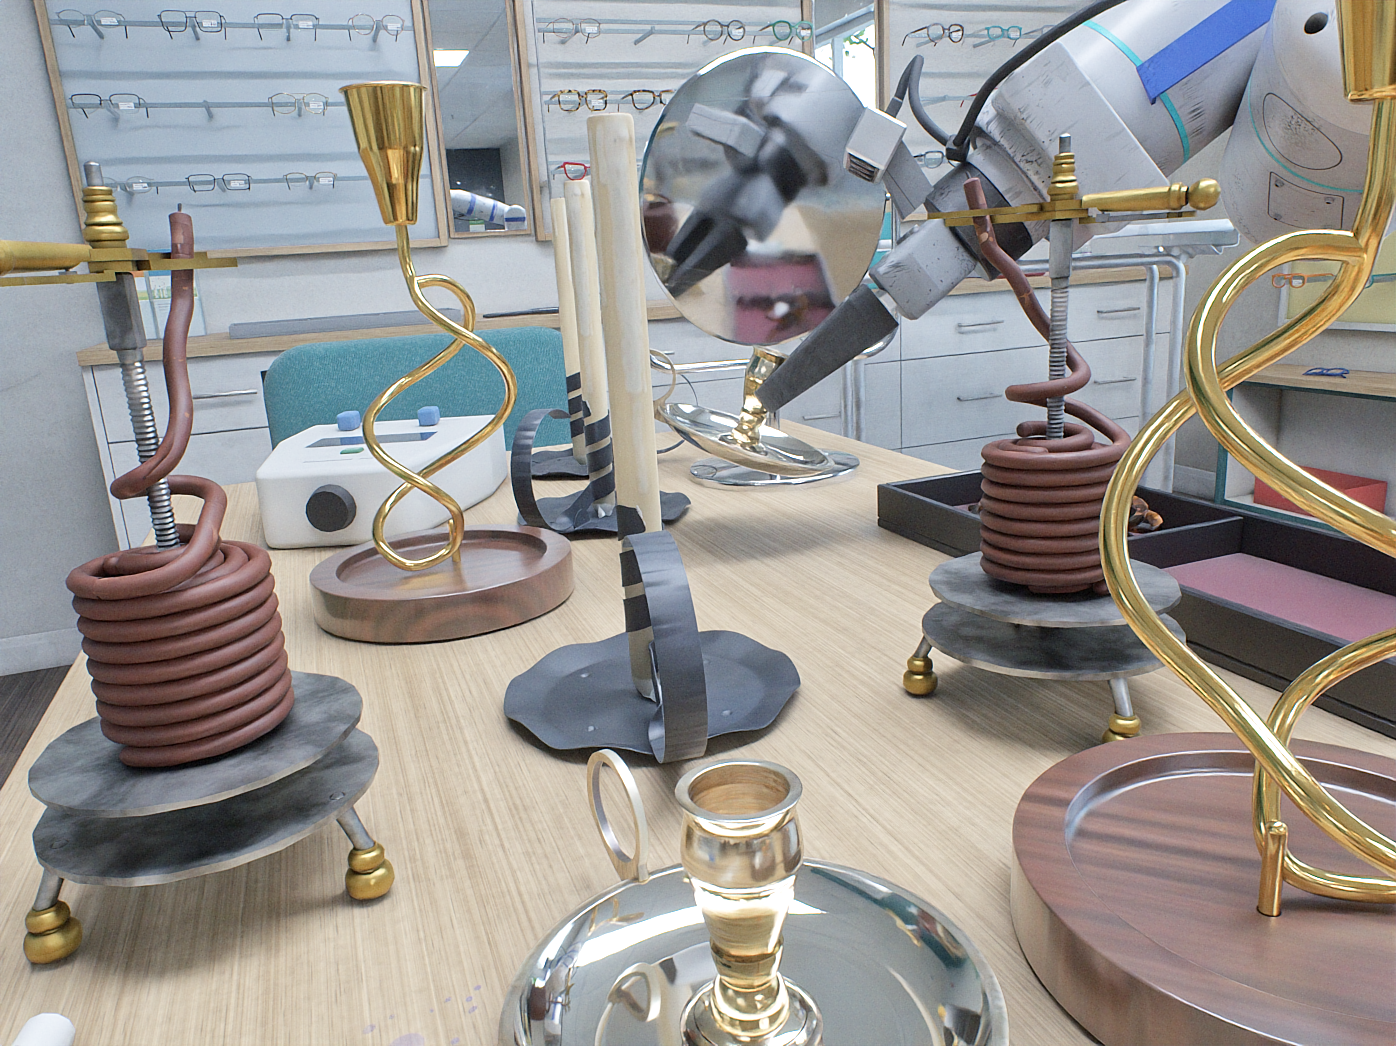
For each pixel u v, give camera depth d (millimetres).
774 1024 230
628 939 271
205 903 307
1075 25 479
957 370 2959
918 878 298
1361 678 368
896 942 262
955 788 345
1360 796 295
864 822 328
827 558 605
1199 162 3416
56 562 2594
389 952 280
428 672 471
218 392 2292
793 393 605
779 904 220
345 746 331
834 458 828
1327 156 440
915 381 2918
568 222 678
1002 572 378
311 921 295
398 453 716
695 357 2669
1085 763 308
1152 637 232
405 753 394
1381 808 288
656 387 2650
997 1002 230
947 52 3111
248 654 288
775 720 402
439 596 501
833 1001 248
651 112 2840
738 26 2872
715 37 2856
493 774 373
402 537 614
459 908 297
